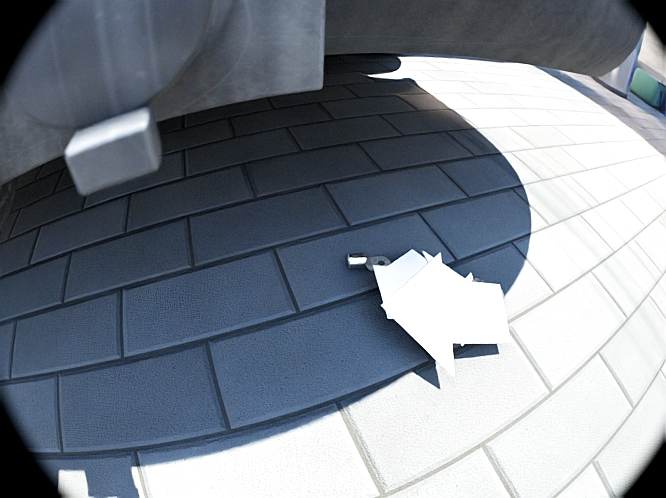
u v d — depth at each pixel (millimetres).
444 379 299
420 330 305
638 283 387
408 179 522
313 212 456
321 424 266
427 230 443
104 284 349
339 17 139
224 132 613
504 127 711
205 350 307
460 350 321
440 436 258
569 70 250
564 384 286
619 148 772
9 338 264
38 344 272
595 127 858
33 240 390
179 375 285
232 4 88
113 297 338
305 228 434
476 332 311
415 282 334
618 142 810
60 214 436
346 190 493
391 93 789
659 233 485
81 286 342
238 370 296
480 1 143
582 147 709
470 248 423
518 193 520
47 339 280
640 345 309
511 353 317
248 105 707
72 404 236
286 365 305
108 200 463
